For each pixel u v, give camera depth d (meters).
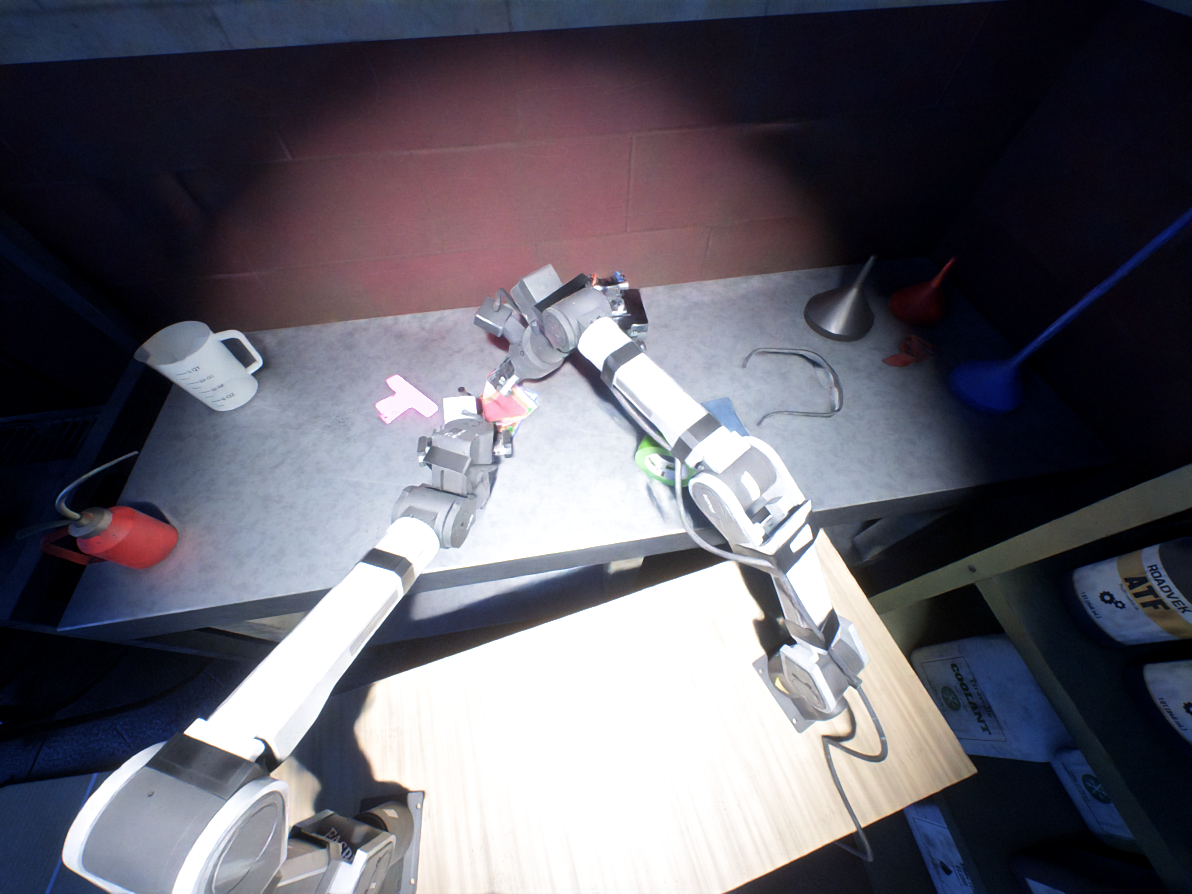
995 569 0.645
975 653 0.772
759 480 0.444
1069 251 0.864
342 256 0.916
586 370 0.945
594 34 0.681
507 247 0.958
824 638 0.468
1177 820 0.505
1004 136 0.925
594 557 0.787
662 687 0.634
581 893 0.519
